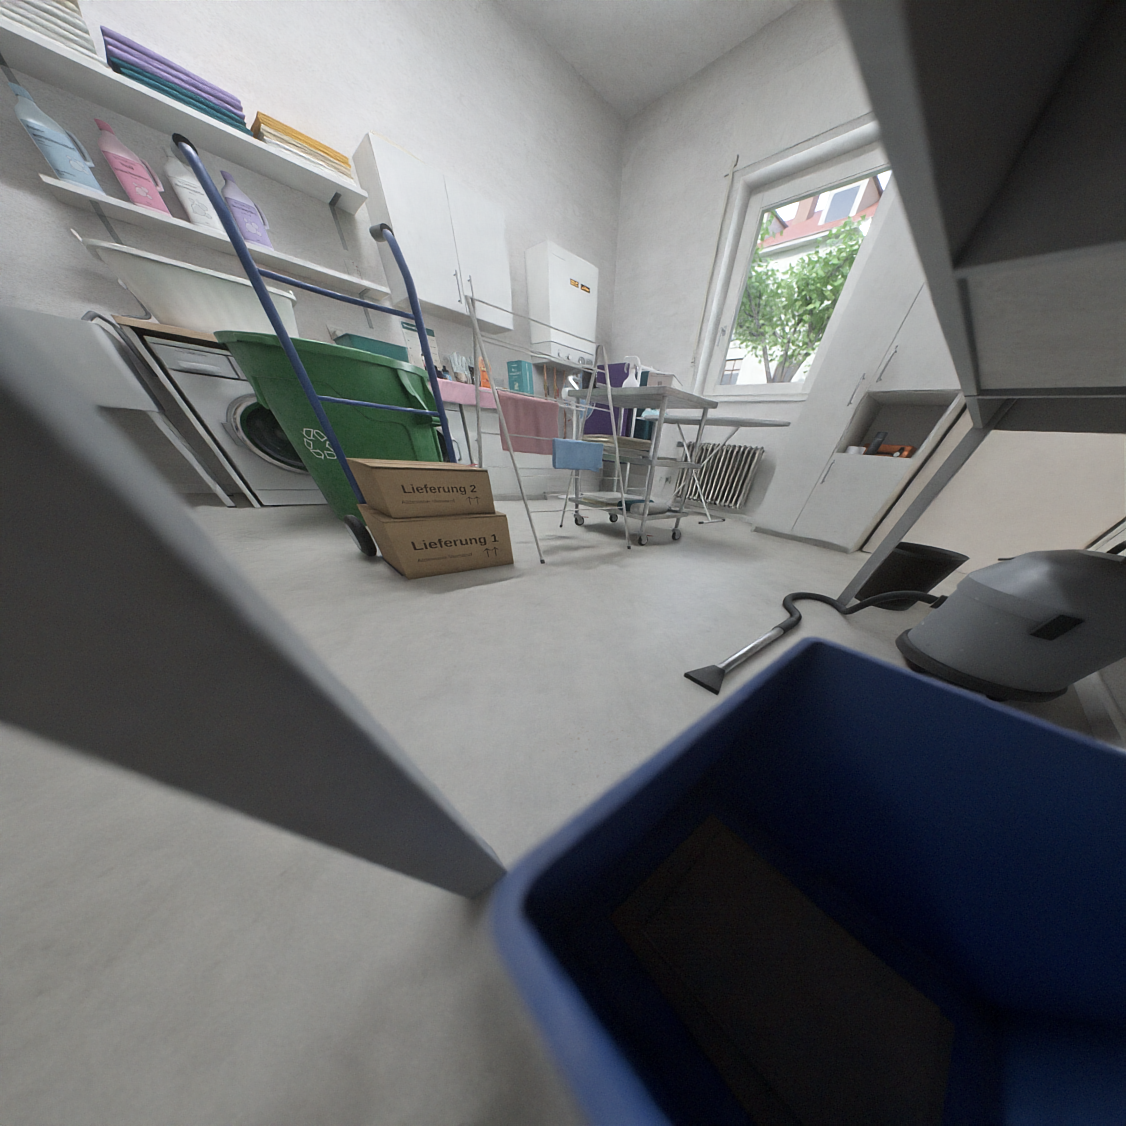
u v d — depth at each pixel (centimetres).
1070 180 19.1
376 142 148.6
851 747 29.7
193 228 137.5
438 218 173.0
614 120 211.5
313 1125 24.1
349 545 136.8
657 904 37.3
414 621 88.1
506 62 172.8
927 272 23.6
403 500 96.8
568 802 47.7
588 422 308.6
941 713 23.3
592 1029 8.4
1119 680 80.8
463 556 118.1
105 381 128.0
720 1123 25.5
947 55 12.6
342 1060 26.7
